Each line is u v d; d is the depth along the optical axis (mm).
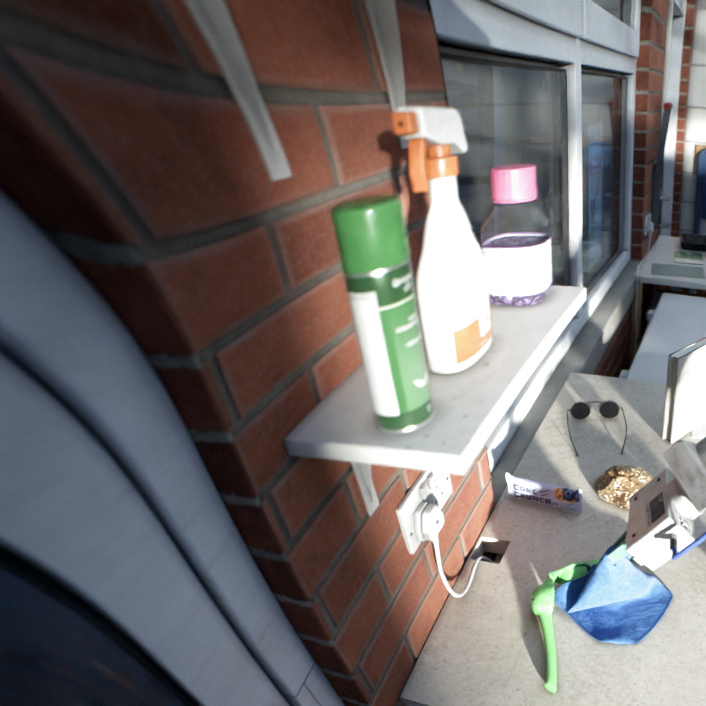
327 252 467
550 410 1366
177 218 318
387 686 786
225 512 475
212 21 329
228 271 361
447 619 929
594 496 1144
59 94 273
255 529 495
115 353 334
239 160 351
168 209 312
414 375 449
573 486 1165
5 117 263
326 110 416
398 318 405
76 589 352
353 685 699
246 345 401
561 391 1430
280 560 523
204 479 438
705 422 1340
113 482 362
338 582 627
